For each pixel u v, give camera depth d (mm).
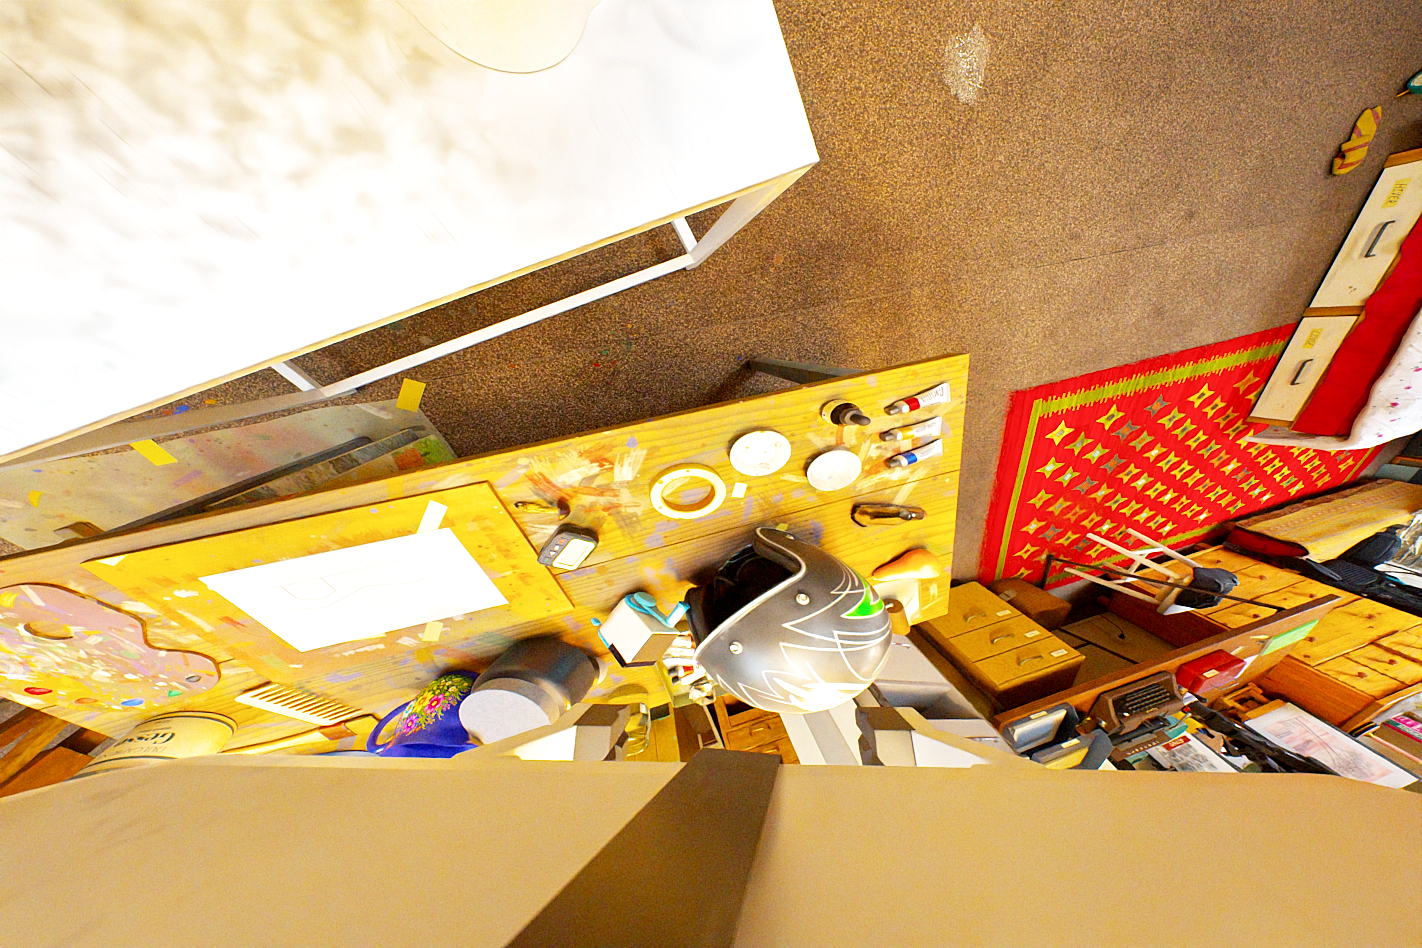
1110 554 2344
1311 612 1530
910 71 942
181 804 51
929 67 947
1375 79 1237
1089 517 2090
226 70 286
